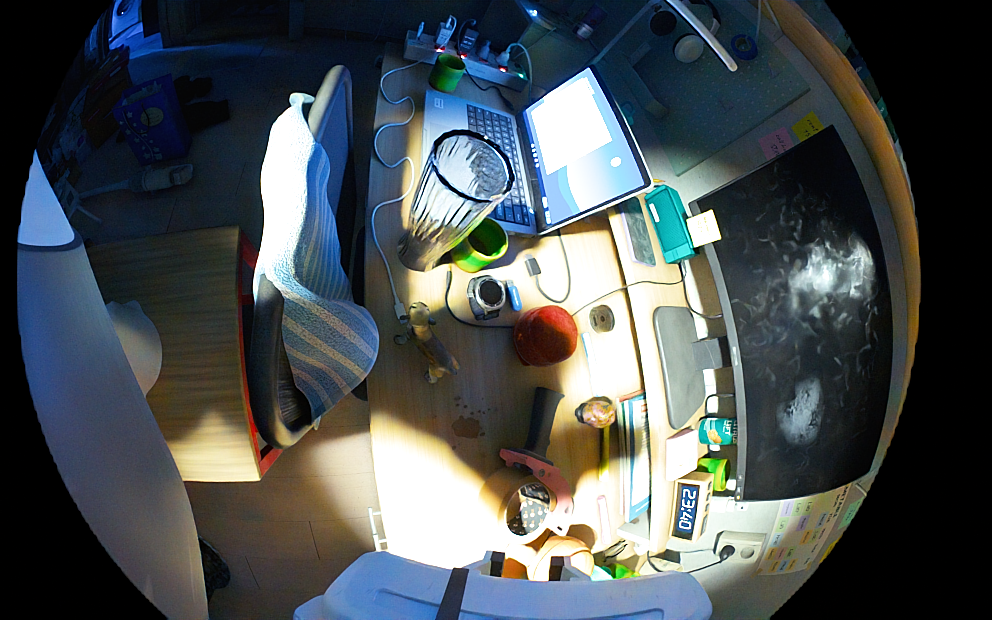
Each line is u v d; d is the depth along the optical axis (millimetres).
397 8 1321
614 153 391
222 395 332
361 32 1442
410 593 89
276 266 172
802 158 204
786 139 282
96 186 561
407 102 490
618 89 664
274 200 186
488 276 380
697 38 353
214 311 363
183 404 294
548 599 85
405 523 282
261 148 1035
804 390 204
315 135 221
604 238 597
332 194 347
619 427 455
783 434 218
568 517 305
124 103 445
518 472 320
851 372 130
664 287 470
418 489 304
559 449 398
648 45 486
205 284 366
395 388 337
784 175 238
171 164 817
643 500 399
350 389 243
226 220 899
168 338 311
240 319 402
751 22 239
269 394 154
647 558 376
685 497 312
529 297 461
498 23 839
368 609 70
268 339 163
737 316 321
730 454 374
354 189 522
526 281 468
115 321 202
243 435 327
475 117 525
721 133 409
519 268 471
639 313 420
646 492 404
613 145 393
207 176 895
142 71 730
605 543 363
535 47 626
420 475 312
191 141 875
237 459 309
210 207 877
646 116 581
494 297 370
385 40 1540
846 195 142
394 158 438
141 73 727
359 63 1417
